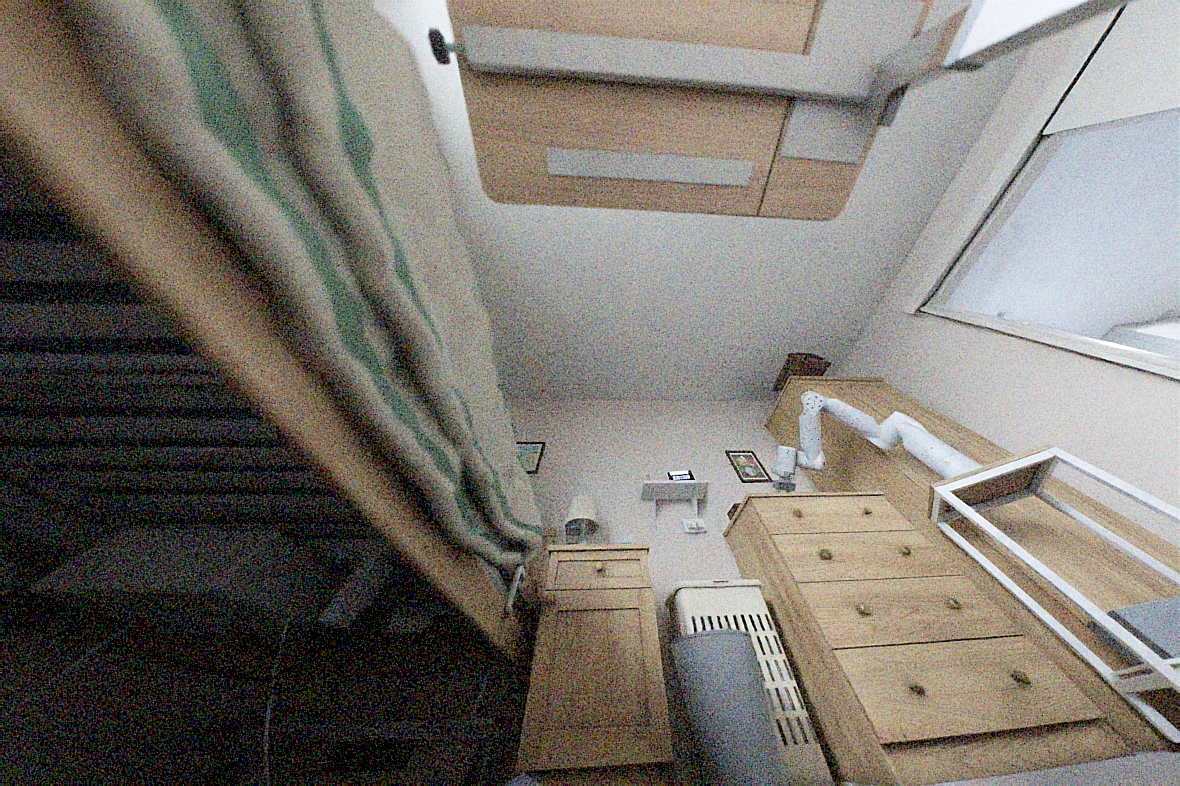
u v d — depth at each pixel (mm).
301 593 525
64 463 465
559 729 673
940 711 701
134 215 139
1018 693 731
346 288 220
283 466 505
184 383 362
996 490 1004
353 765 786
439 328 315
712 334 2404
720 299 2216
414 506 363
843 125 453
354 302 227
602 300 2190
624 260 2015
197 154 144
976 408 1653
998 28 265
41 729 539
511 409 2576
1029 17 244
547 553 1369
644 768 639
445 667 1004
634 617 881
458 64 402
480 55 379
